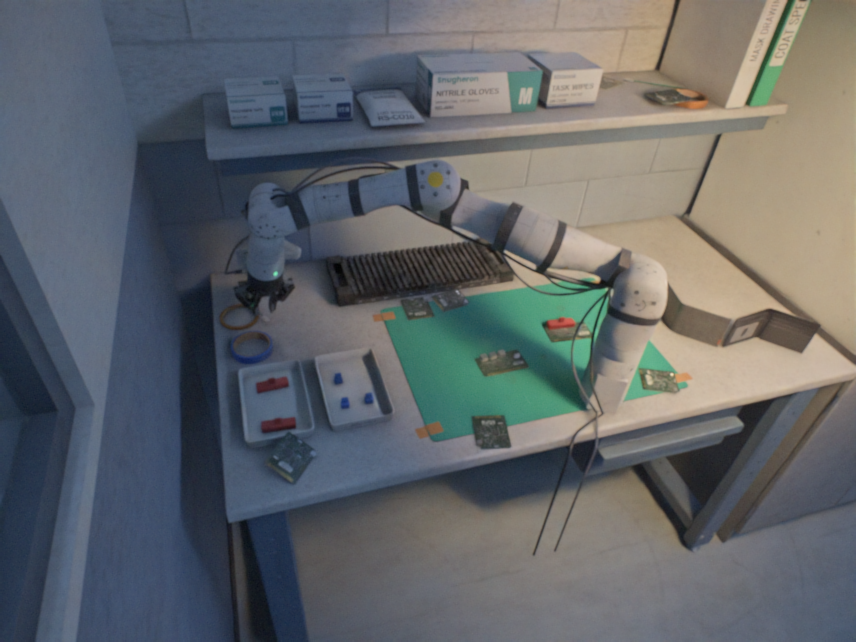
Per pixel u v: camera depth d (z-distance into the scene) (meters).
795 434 1.614
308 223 1.088
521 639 1.695
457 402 1.227
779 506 1.834
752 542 1.966
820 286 1.475
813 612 1.797
